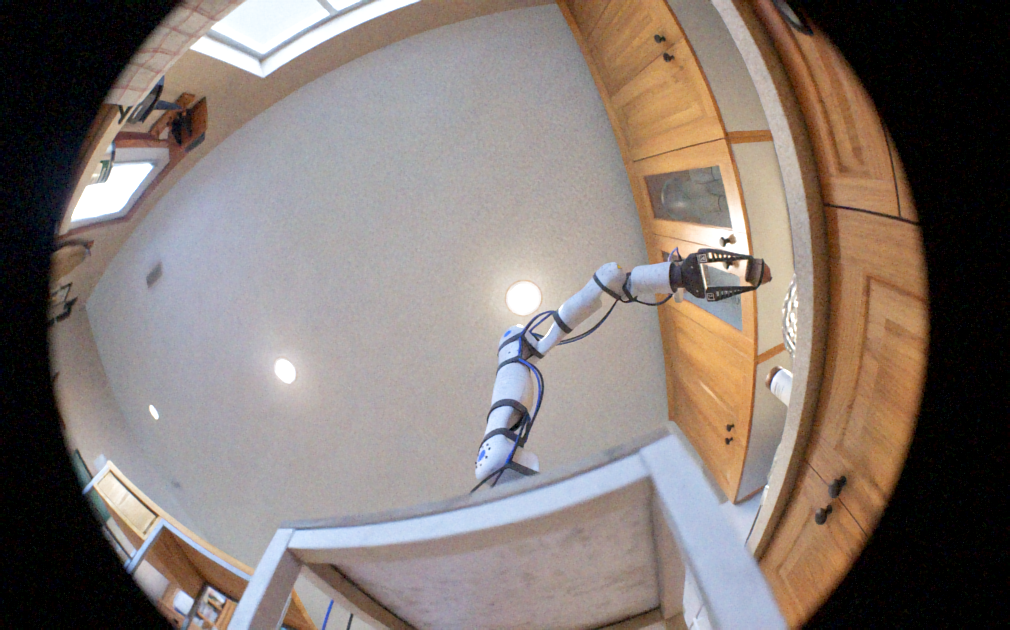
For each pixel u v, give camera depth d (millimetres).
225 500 2451
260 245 1735
